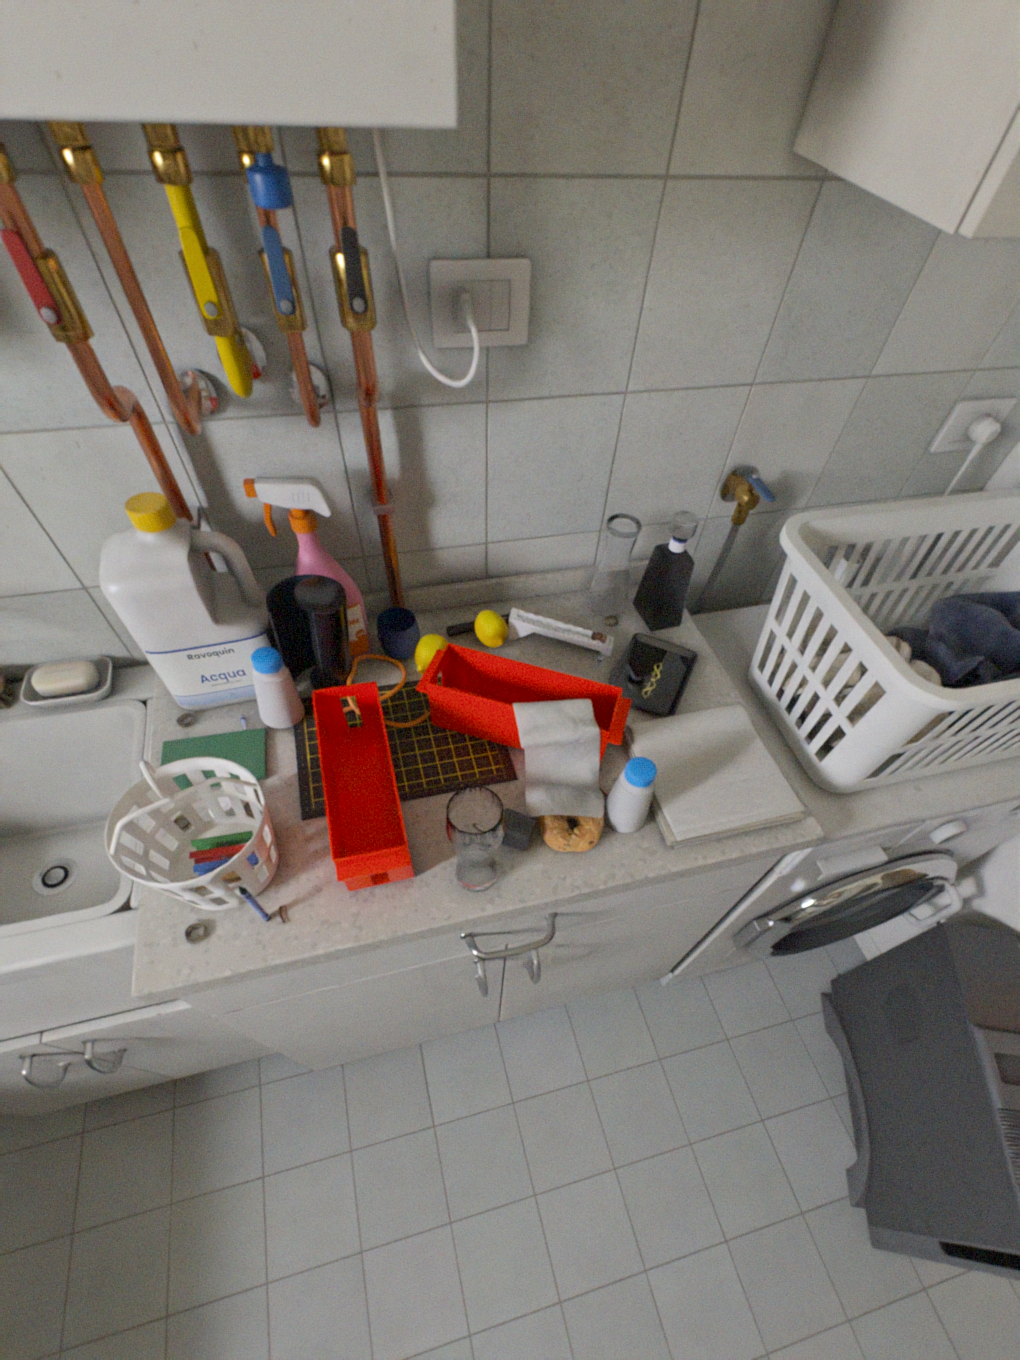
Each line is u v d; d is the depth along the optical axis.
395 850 0.639
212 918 0.675
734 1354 1.181
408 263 0.615
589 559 0.997
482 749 0.824
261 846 0.634
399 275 0.567
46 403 0.634
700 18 0.527
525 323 0.680
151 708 0.884
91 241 0.544
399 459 0.779
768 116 0.593
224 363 0.555
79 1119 1.334
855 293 0.755
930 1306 1.240
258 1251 1.226
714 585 1.127
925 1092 1.176
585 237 0.635
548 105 0.547
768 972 1.610
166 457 0.706
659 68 0.546
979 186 0.461
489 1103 1.398
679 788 0.786
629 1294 1.222
